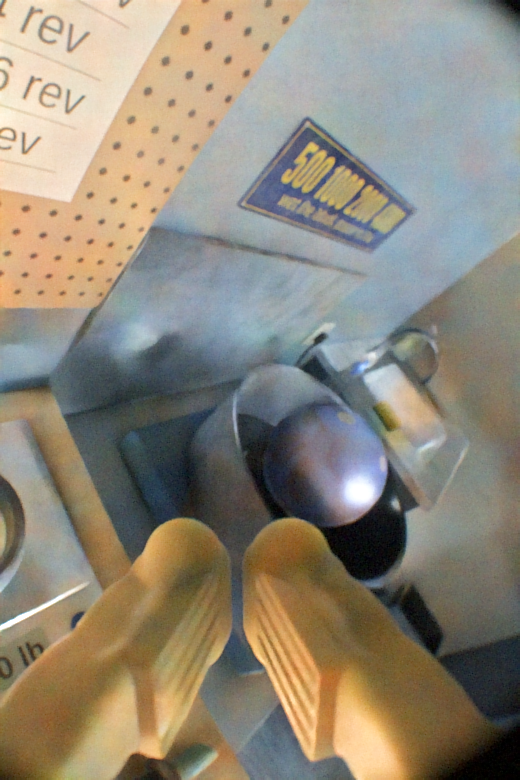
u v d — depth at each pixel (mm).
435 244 1084
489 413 1683
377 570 684
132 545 665
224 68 309
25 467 459
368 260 917
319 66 374
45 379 619
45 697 55
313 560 83
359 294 1108
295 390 896
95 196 356
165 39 265
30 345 525
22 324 481
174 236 473
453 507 1812
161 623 70
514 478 1637
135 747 62
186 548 86
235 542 621
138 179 365
